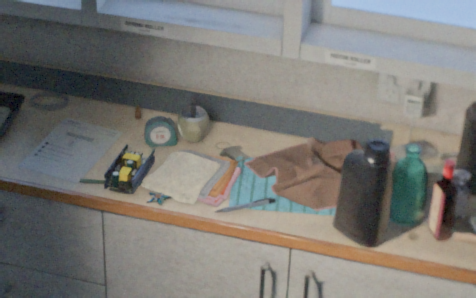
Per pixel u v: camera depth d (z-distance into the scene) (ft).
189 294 8.802
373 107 9.128
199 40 8.824
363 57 8.437
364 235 7.937
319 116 9.228
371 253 7.956
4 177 8.734
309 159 8.485
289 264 8.369
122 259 8.831
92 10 8.991
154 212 8.389
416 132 9.038
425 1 8.420
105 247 8.821
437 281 7.978
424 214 8.255
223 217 8.297
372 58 8.417
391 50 8.450
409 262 7.888
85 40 9.685
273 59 9.195
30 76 9.769
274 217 8.280
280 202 8.386
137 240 8.677
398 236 8.078
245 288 8.588
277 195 8.450
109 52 9.673
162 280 8.814
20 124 9.263
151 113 9.331
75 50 9.774
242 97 9.475
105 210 8.532
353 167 7.740
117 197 8.508
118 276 8.940
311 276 8.252
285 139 9.008
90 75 9.785
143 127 9.183
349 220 7.975
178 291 8.822
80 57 9.796
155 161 8.833
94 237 8.802
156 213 8.388
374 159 7.586
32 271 9.216
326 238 8.086
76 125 9.226
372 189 7.689
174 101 9.418
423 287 8.046
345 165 7.797
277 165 8.716
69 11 9.065
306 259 8.254
